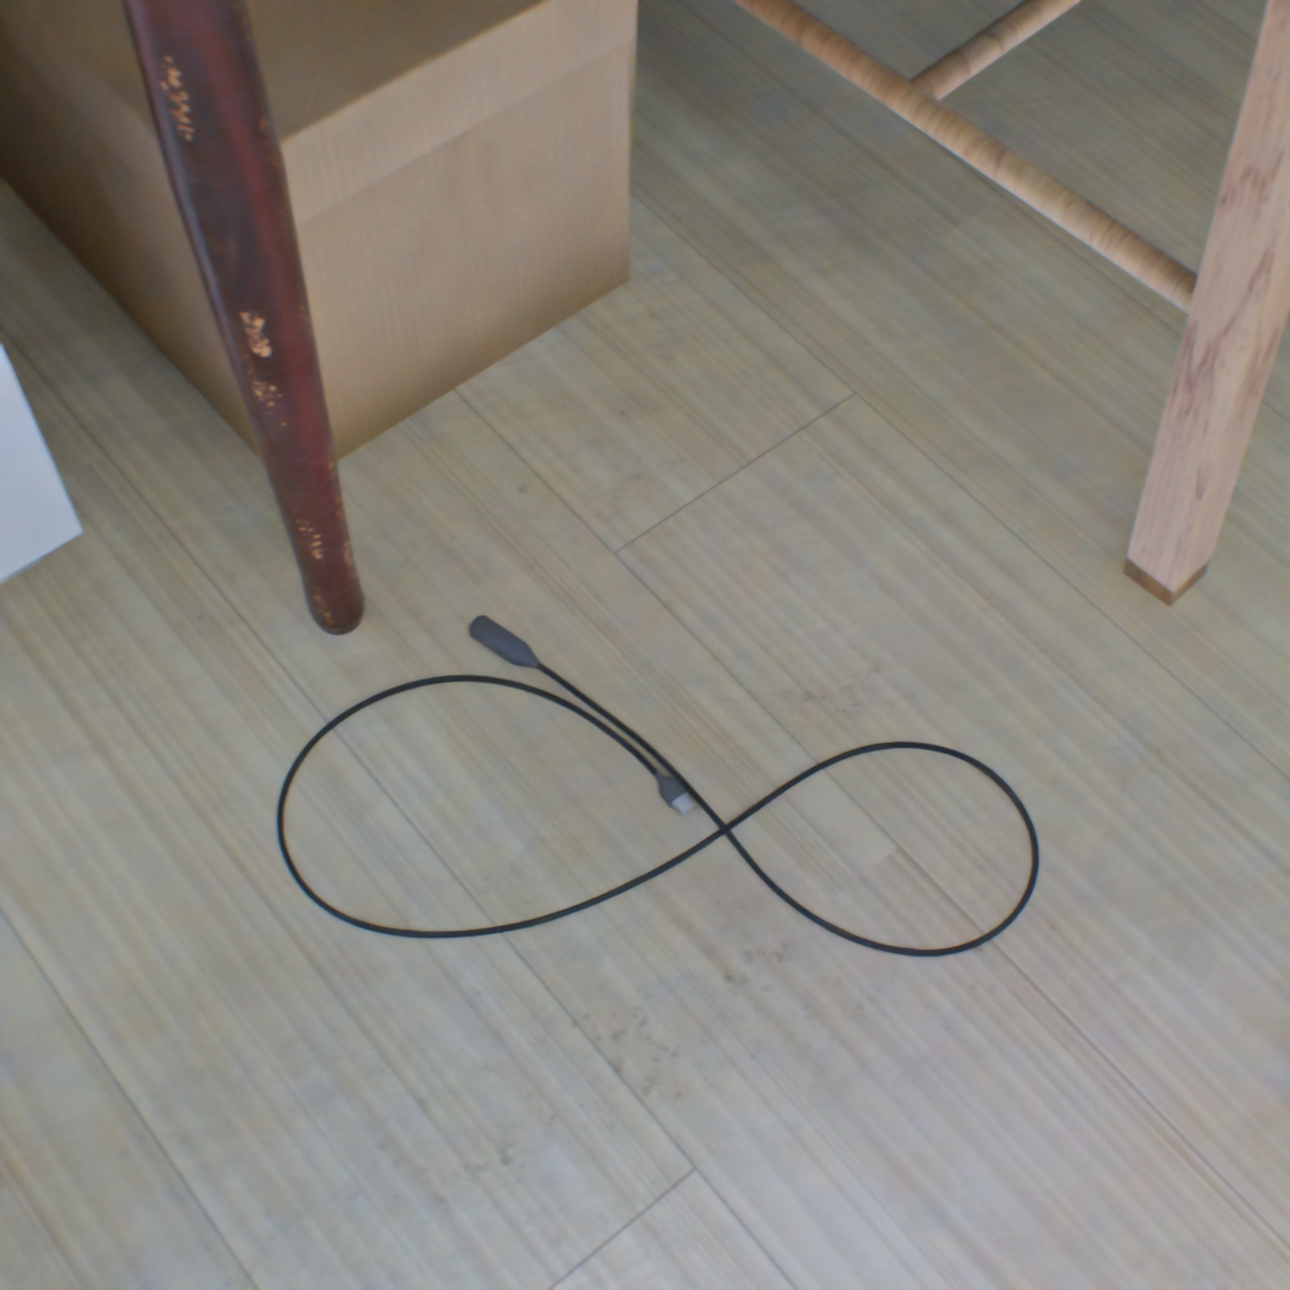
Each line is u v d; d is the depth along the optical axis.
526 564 1.055
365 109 0.906
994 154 0.946
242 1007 0.910
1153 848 0.964
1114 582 1.054
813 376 1.134
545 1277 0.842
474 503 1.078
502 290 1.090
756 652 1.025
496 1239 0.851
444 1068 0.894
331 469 0.909
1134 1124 0.884
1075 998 0.918
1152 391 1.132
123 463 1.090
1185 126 1.259
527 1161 0.871
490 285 1.078
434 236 1.014
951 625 1.037
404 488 1.083
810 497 1.084
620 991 0.917
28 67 1.008
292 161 0.896
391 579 1.048
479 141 0.986
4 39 0.999
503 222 1.047
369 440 1.100
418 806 0.971
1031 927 0.939
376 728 0.996
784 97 1.269
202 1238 0.849
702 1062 0.898
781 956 0.928
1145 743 0.998
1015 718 1.005
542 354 1.141
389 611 1.037
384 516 1.072
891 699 1.010
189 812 0.967
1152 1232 0.857
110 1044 0.898
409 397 1.099
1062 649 1.029
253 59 0.697
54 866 0.949
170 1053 0.896
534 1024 0.907
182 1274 0.840
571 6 0.957
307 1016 0.908
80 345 1.139
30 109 1.056
